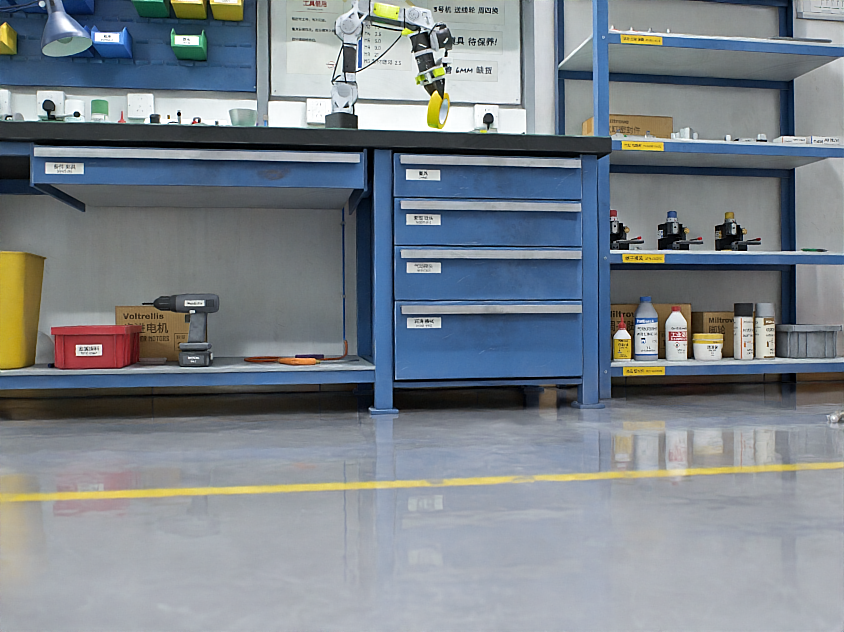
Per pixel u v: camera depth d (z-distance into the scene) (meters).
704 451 1.726
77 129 2.245
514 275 2.462
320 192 2.535
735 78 3.317
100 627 0.771
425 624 0.778
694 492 1.336
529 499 1.298
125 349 2.354
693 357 3.094
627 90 3.278
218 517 1.192
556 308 2.448
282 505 1.266
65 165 2.257
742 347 2.891
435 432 2.033
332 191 2.516
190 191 2.492
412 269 2.412
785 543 1.036
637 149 2.792
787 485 1.381
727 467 1.544
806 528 1.106
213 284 3.025
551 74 3.228
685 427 2.086
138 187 2.404
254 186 2.341
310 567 0.955
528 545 1.041
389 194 2.418
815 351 2.966
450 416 2.345
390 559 0.985
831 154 2.910
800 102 3.401
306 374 2.391
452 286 2.432
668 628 0.762
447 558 0.988
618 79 3.238
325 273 3.090
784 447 1.766
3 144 2.256
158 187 2.407
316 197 2.644
